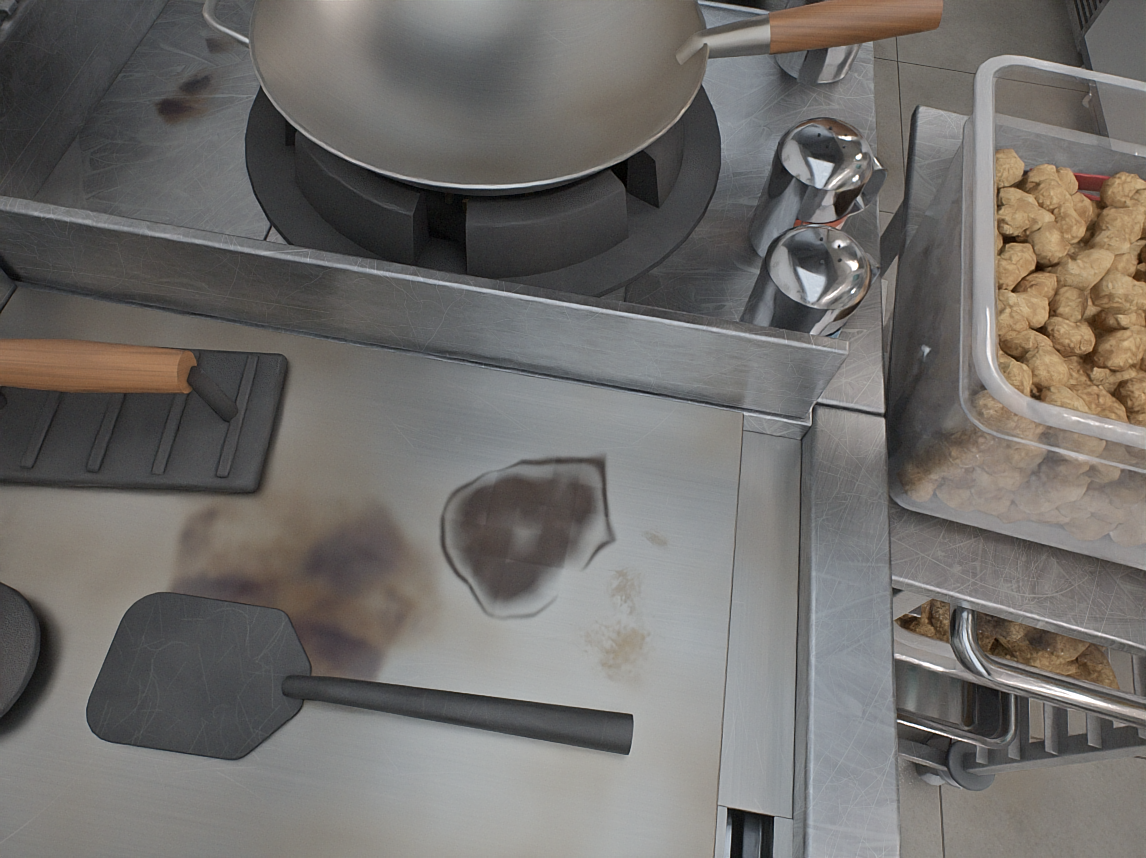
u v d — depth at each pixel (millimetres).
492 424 523
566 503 497
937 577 586
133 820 400
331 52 623
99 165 617
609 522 493
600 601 470
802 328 504
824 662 465
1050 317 525
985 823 1254
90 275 534
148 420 495
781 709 472
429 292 486
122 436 489
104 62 649
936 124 830
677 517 499
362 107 622
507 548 480
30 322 538
